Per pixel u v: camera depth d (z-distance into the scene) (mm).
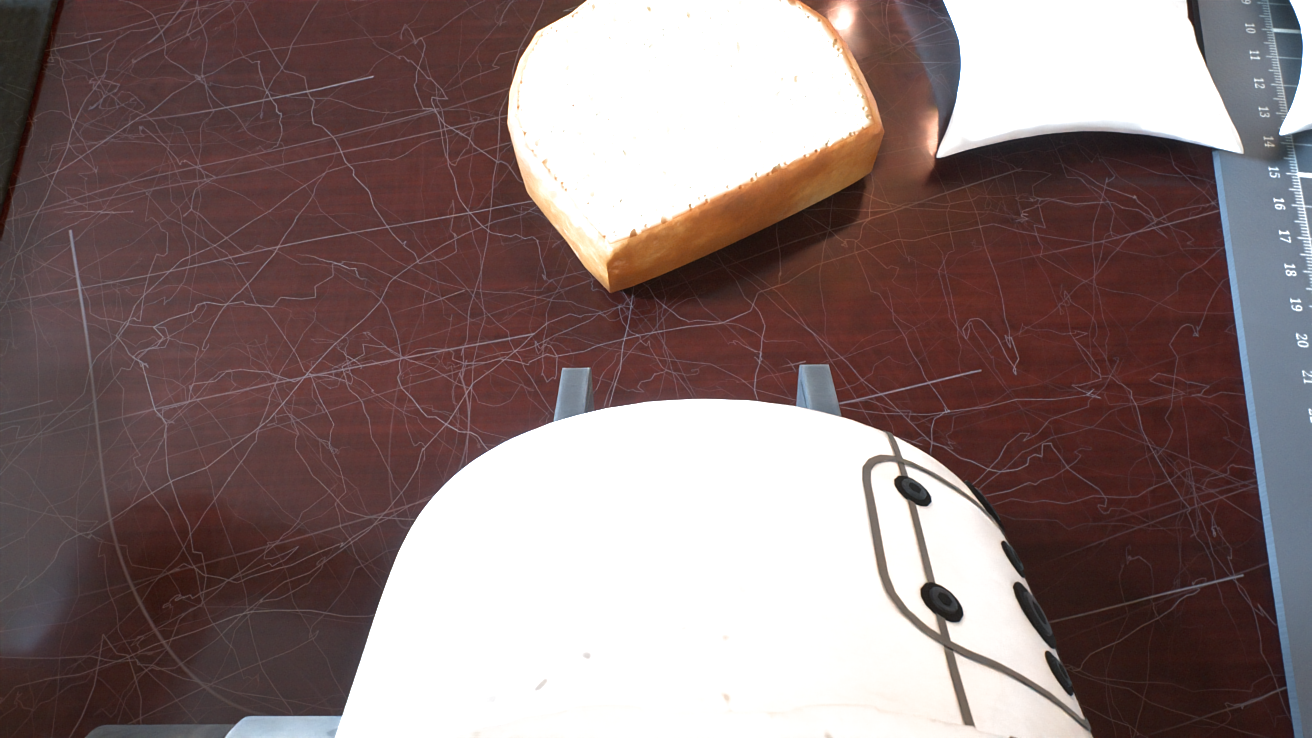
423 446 228
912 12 279
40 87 275
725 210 228
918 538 89
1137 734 198
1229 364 232
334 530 220
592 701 71
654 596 79
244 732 92
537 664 75
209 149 265
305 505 223
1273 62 265
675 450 95
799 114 236
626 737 55
